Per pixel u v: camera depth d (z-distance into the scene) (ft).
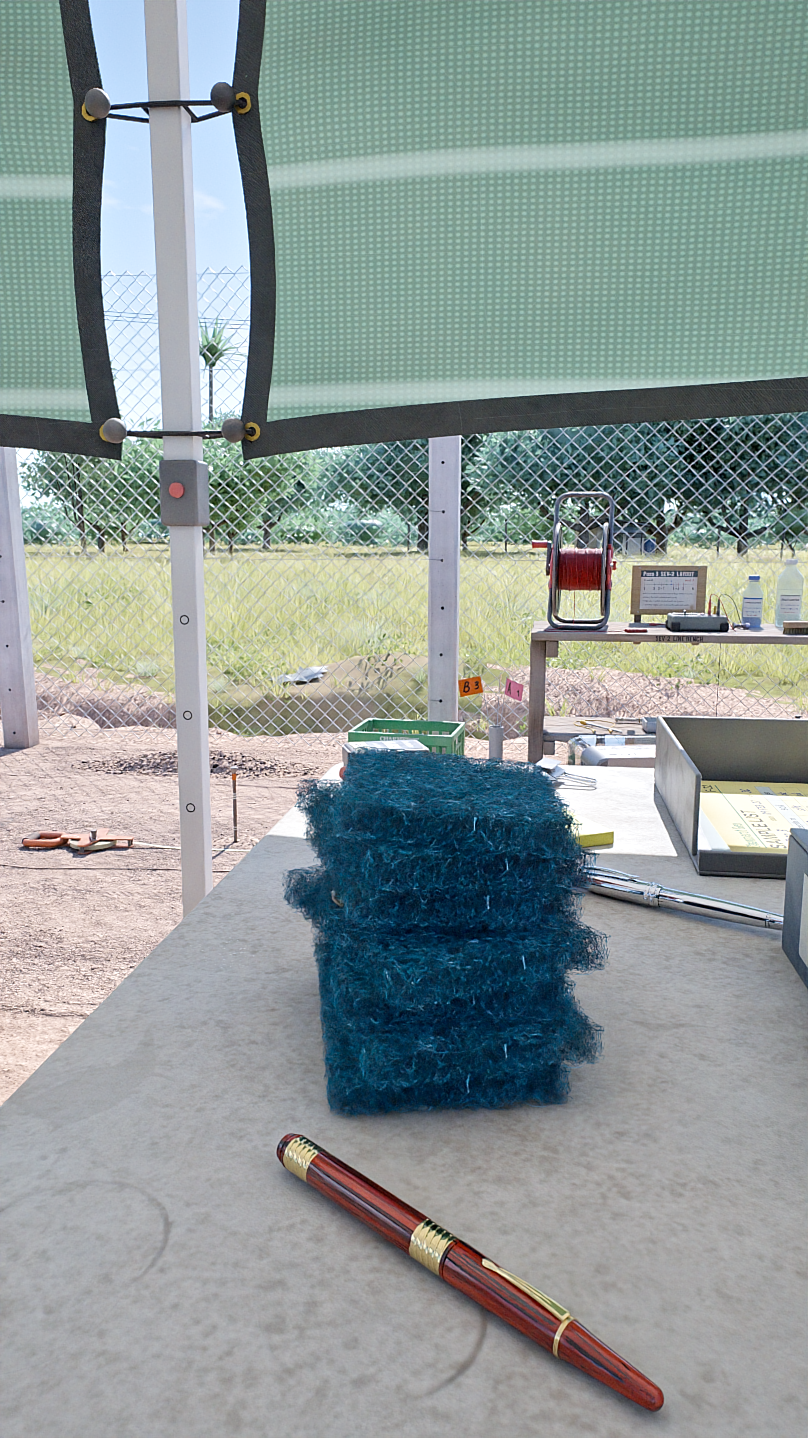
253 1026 1.447
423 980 1.217
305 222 3.233
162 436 3.431
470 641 28.554
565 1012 1.257
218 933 1.783
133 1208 1.060
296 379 3.317
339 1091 1.226
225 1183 1.100
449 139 3.068
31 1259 0.988
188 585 3.481
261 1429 0.804
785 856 2.067
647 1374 0.857
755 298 3.066
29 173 3.325
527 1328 0.879
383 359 3.241
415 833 1.234
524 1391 0.839
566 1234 1.023
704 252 3.071
